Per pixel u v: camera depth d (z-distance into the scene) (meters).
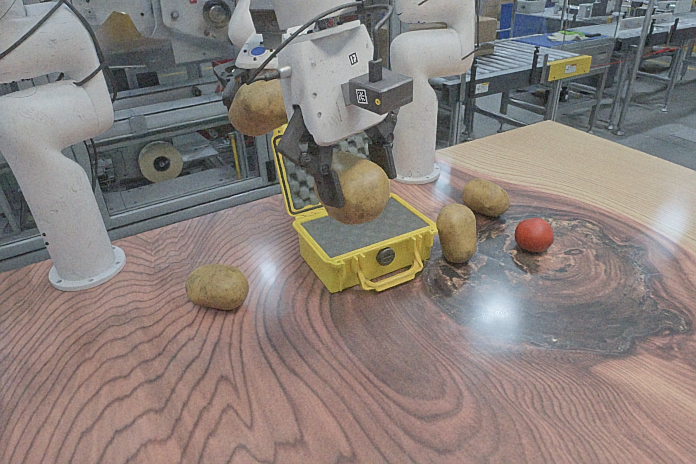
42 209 0.697
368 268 0.747
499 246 0.832
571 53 2.866
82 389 0.588
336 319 0.687
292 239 0.874
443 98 2.415
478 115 4.089
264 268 0.800
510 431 0.520
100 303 0.733
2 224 1.923
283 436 0.525
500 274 0.763
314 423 0.538
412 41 0.914
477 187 0.892
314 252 0.728
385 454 0.502
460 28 0.933
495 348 0.627
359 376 0.595
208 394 0.578
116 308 0.722
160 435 0.530
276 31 0.610
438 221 0.766
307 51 0.415
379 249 0.729
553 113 2.860
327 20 2.330
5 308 0.729
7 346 0.656
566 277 0.750
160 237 0.896
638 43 3.283
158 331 0.676
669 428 0.512
